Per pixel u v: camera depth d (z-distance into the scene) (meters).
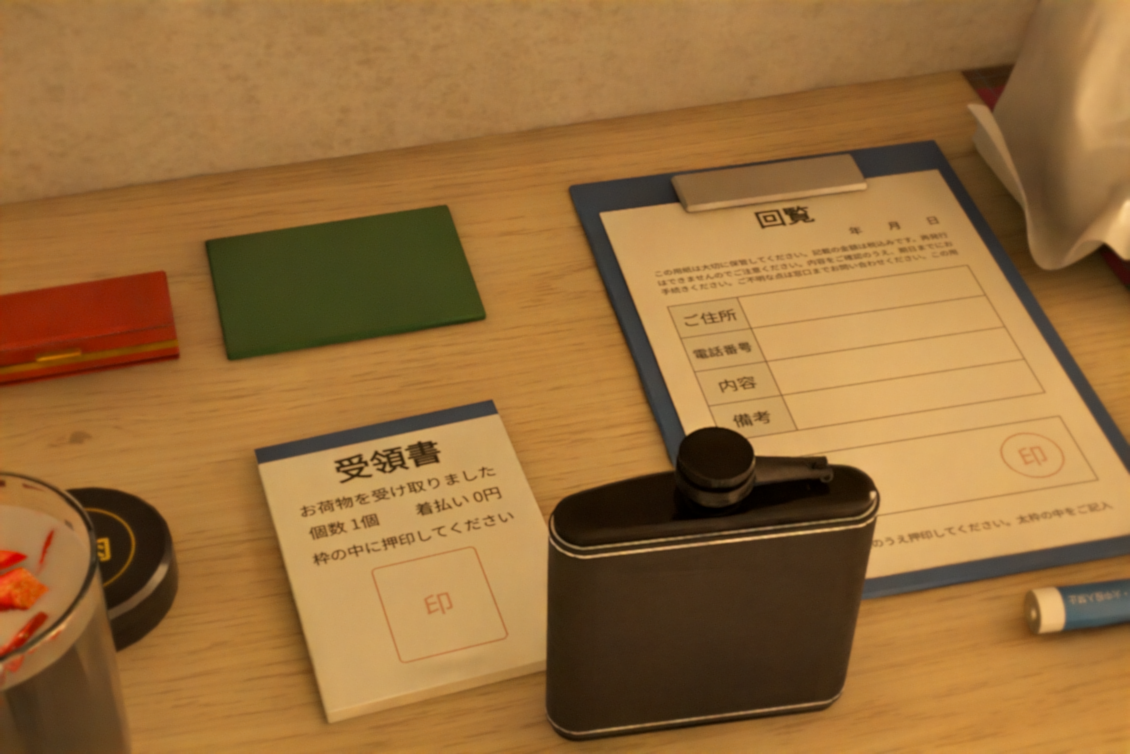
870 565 0.612
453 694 0.575
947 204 0.758
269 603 0.601
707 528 0.503
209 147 0.764
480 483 0.634
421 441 0.648
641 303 0.709
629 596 0.515
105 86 0.732
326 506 0.625
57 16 0.706
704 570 0.513
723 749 0.561
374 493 0.630
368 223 0.742
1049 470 0.646
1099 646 0.593
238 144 0.766
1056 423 0.663
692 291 0.715
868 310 0.708
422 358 0.689
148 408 0.667
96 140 0.747
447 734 0.564
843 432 0.658
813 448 0.652
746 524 0.505
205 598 0.602
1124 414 0.673
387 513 0.623
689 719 0.560
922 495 0.636
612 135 0.797
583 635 0.524
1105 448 0.654
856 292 0.716
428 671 0.574
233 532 0.623
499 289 0.719
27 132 0.736
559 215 0.755
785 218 0.750
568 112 0.800
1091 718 0.572
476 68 0.772
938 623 0.599
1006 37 0.836
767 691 0.557
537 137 0.795
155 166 0.763
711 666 0.544
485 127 0.794
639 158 0.785
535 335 0.700
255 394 0.673
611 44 0.782
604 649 0.530
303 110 0.764
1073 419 0.665
